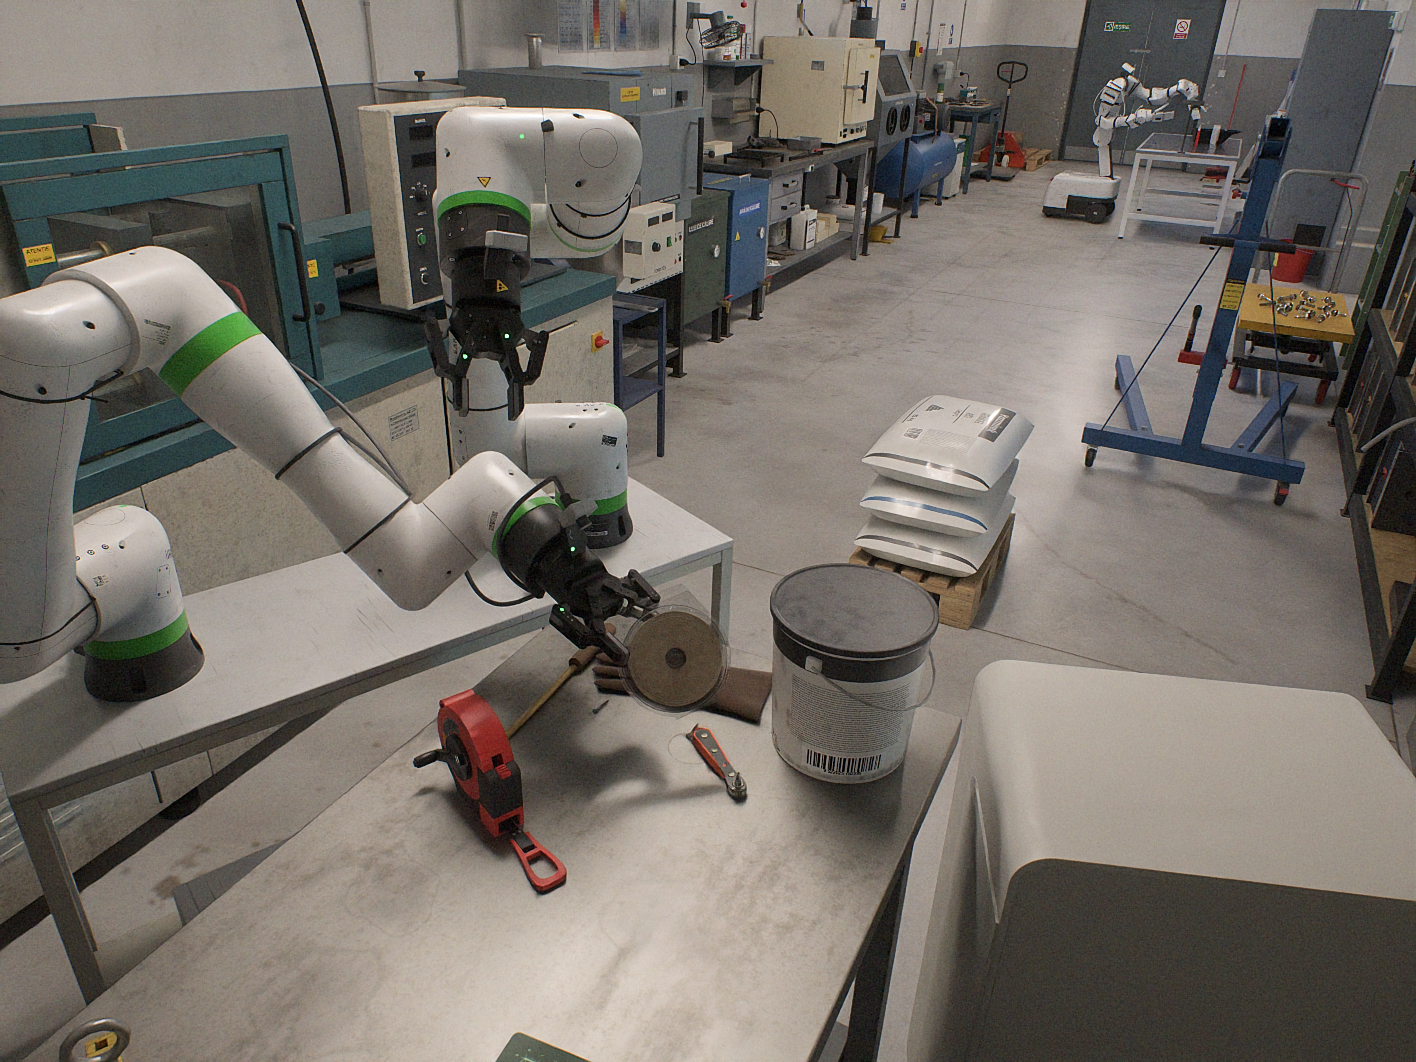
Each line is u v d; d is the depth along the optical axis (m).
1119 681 1.358
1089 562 3.487
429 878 1.049
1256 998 1.121
